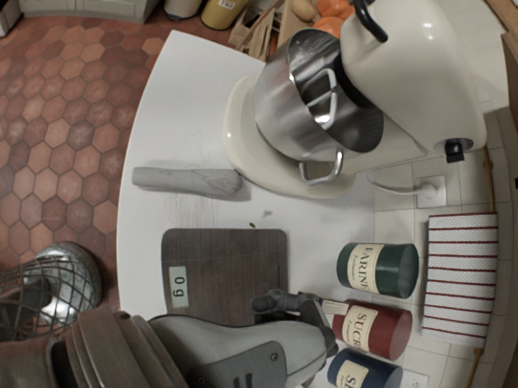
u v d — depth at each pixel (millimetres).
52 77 428
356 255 475
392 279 392
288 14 437
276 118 237
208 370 57
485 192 387
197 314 276
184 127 288
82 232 672
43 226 509
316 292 461
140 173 224
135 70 800
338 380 443
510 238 337
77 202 654
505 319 318
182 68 274
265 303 137
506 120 336
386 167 601
